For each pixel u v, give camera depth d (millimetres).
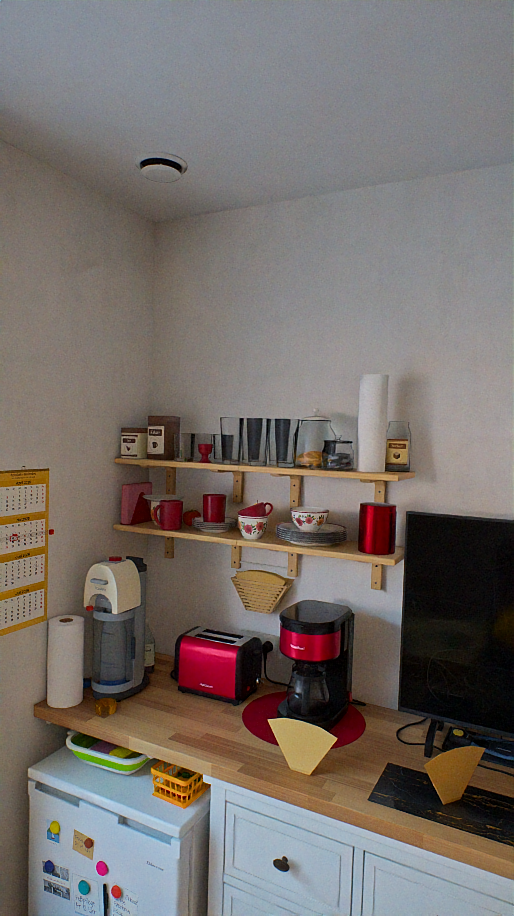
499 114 1436
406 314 1829
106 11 1122
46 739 1891
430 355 1799
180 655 1933
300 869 1439
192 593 2219
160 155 1686
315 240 1959
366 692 1920
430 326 1797
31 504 1787
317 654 1678
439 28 1141
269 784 1463
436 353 1791
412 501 1836
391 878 1336
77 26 1167
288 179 1839
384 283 1858
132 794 1632
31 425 1778
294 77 1312
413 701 1701
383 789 1446
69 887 1679
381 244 1859
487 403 1729
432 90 1345
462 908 1267
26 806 1831
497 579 1589
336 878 1397
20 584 1765
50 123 1543
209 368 2159
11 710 1763
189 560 2221
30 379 1767
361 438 1751
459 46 1192
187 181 1877
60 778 1696
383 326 1863
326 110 1442
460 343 1759
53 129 1574
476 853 1242
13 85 1376
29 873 1753
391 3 1079
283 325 2020
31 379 1770
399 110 1432
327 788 1445
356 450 1914
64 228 1856
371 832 1350
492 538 1592
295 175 1809
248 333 2082
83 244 1931
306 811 1423
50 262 1813
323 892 1413
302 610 1790
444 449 1788
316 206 1954
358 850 1371
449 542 1643
